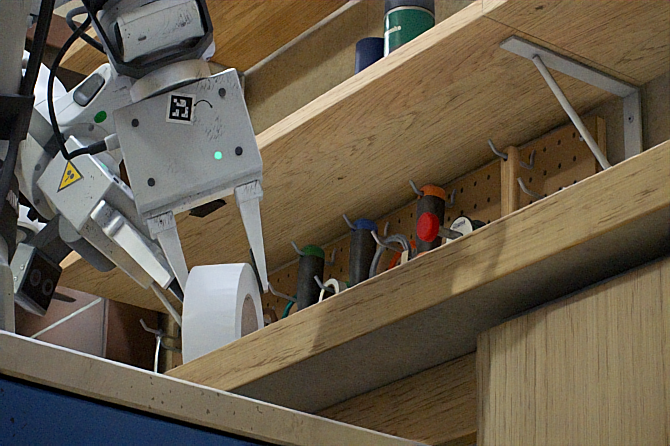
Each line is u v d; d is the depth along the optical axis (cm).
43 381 73.1
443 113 200.4
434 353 108.0
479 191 209.4
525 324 96.6
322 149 210.3
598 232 88.8
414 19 215.9
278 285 242.4
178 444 77.2
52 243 151.9
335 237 236.3
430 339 105.6
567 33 182.0
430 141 207.5
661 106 191.0
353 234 219.9
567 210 91.1
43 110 154.6
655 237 89.7
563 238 90.9
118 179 152.9
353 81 196.6
